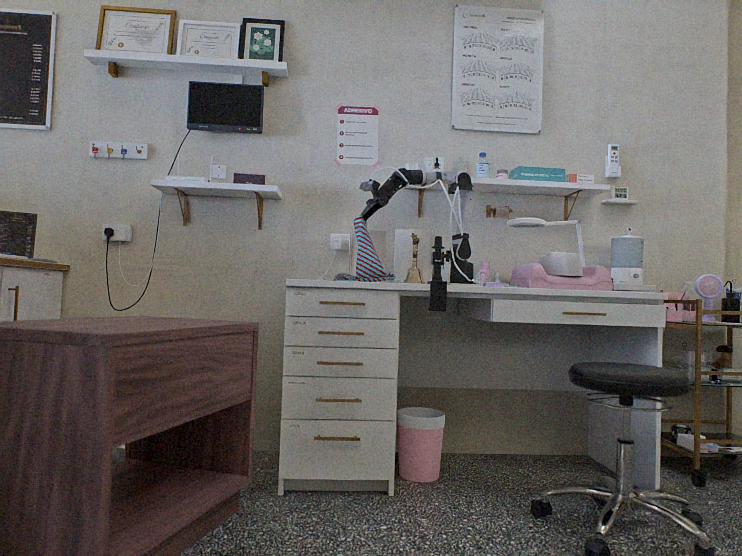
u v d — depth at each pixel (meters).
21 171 2.308
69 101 2.332
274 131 2.392
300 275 2.379
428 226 2.428
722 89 2.552
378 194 1.968
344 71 2.424
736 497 1.970
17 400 1.174
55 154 2.321
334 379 1.842
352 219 2.404
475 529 1.618
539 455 2.414
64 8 2.344
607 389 1.523
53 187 2.316
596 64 2.511
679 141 2.528
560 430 2.441
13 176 2.305
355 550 1.458
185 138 2.363
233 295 2.356
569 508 1.808
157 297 2.332
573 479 2.105
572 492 1.670
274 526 1.589
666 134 2.524
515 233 2.456
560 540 1.564
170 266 2.340
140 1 2.368
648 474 1.975
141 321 1.556
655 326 1.930
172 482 1.612
